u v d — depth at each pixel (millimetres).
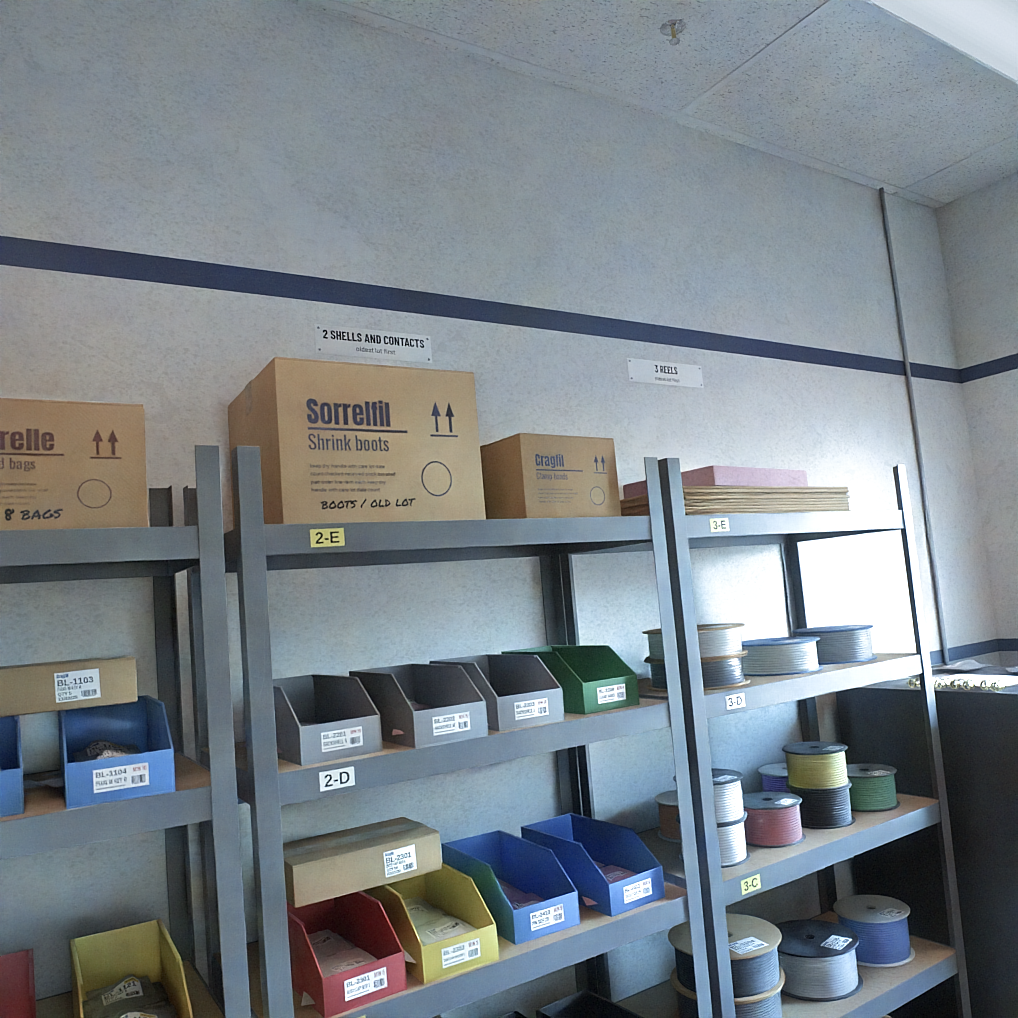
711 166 2747
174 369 1747
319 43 2030
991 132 2882
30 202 1638
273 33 1968
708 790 1794
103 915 1543
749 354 2720
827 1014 1951
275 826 1306
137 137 1766
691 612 1835
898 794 2354
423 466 1573
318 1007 1345
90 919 1531
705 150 2742
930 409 3254
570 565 2216
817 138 2845
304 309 1920
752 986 1871
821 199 3053
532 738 1582
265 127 1926
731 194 2782
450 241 2158
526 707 1611
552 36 2213
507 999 1960
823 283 2989
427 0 2039
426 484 1571
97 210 1704
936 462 3227
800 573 2651
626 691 1770
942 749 2377
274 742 1323
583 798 2133
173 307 1762
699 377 2579
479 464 1637
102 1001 1334
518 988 1979
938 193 3339
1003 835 2231
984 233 3309
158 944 1470
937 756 2250
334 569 1876
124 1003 1325
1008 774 2219
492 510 1774
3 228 1606
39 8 1691
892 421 3103
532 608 2143
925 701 2298
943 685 2476
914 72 2495
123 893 1566
